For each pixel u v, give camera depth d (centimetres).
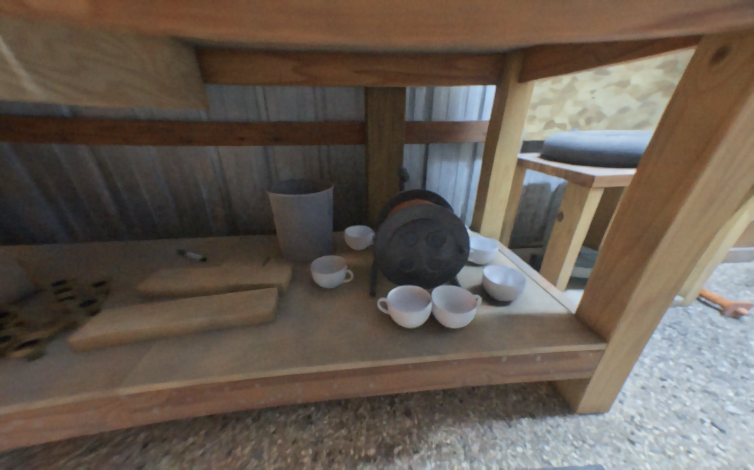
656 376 78.7
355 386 56.2
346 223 130.9
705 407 71.9
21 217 115.5
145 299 71.9
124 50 54.4
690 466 60.7
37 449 64.0
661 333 93.2
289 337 59.2
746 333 94.7
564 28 32.8
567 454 60.8
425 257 64.5
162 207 118.8
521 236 144.3
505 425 65.5
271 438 62.9
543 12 32.0
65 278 81.7
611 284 56.4
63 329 61.0
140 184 114.0
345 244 100.9
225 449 61.3
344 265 77.7
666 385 76.4
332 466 58.1
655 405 71.4
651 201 49.0
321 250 89.5
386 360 53.9
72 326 63.6
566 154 92.7
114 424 52.9
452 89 110.6
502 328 61.5
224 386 52.2
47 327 59.7
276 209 81.6
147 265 87.7
